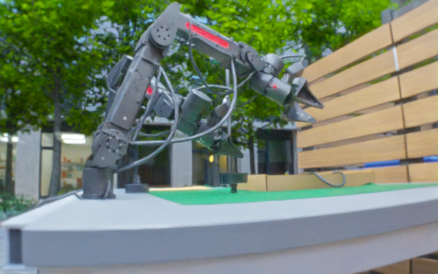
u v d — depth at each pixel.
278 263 0.290
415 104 1.086
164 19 0.689
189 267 0.263
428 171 1.023
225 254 0.265
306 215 0.297
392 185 0.831
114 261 0.235
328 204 0.393
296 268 0.296
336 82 1.516
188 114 0.825
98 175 0.581
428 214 0.355
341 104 1.480
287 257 0.294
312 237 0.295
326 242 0.300
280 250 0.293
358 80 1.374
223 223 0.269
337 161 1.494
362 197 0.476
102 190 0.580
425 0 1.049
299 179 0.873
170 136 0.622
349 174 0.920
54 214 0.313
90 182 0.577
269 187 0.848
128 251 0.240
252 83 0.855
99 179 0.580
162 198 0.624
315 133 1.667
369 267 0.326
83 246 0.229
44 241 0.220
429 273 0.976
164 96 0.880
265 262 0.286
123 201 0.543
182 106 0.838
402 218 0.339
